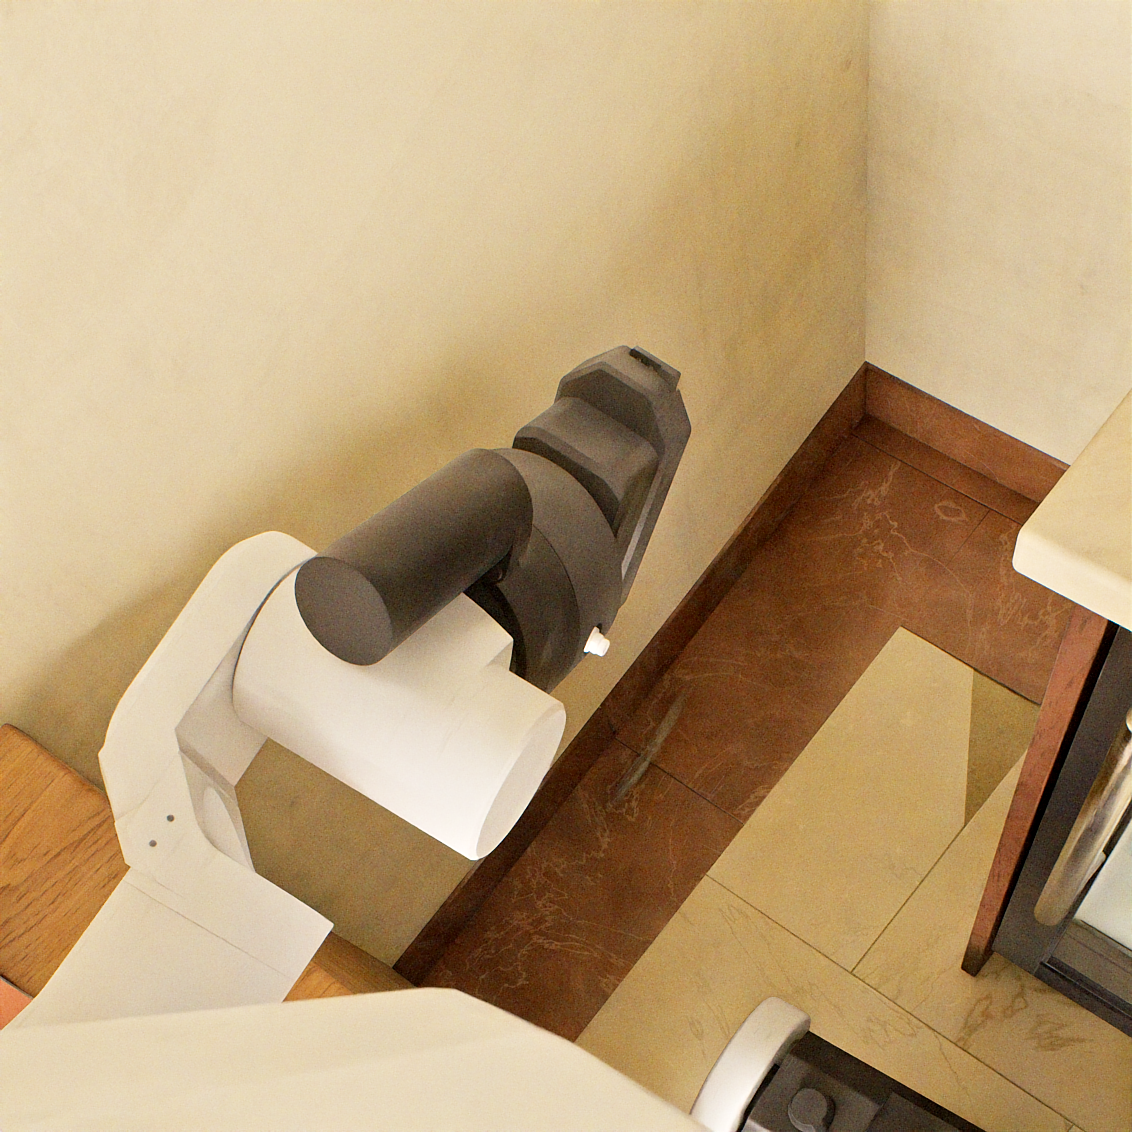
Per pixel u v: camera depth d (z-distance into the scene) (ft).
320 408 2.904
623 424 1.692
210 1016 0.303
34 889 2.532
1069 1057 4.512
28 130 2.136
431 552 1.258
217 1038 0.282
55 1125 0.225
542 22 2.818
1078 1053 4.509
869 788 4.890
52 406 2.410
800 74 3.638
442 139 2.768
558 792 5.039
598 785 5.131
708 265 3.788
